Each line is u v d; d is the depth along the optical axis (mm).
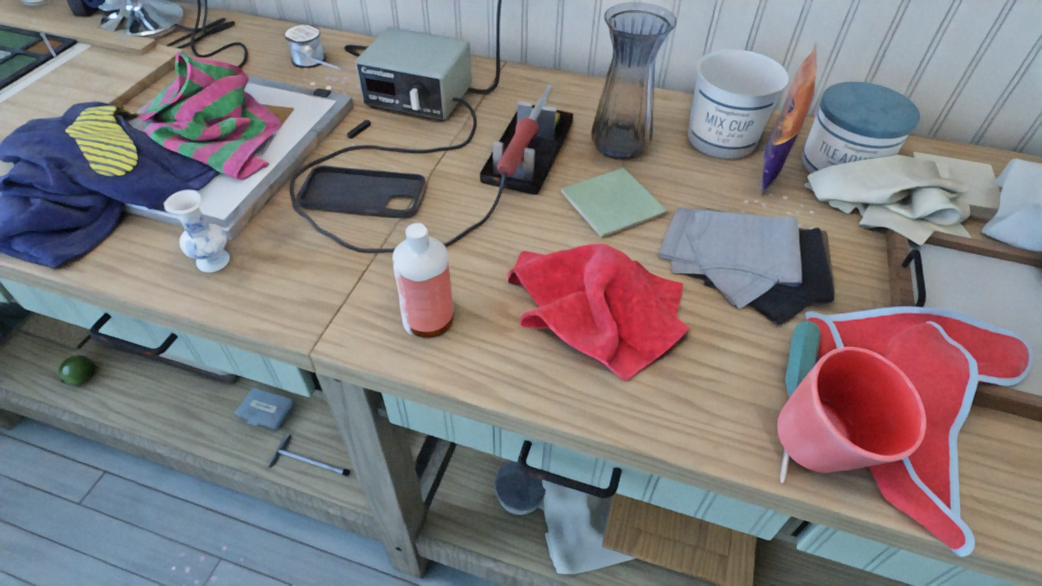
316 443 1365
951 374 662
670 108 1054
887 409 602
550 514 1244
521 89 1087
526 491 1249
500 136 995
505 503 1232
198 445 1358
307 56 1086
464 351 718
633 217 861
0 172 891
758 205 893
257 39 1191
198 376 1474
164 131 883
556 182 921
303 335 730
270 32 1210
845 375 620
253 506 1476
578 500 1247
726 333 741
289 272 796
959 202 865
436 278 659
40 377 1466
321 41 1189
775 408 674
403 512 1104
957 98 981
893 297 772
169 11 1213
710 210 861
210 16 1250
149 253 815
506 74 1119
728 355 720
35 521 1446
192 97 908
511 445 777
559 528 1224
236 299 765
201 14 1255
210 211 837
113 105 948
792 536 754
